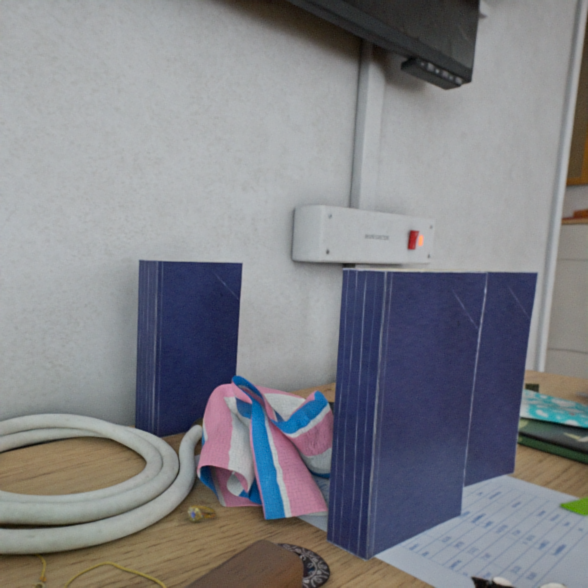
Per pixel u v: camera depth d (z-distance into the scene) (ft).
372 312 1.034
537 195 4.161
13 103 1.566
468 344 1.210
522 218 4.030
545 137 4.130
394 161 2.870
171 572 1.013
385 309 1.023
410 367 1.094
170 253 1.985
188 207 2.017
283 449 1.285
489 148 3.560
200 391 1.822
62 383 1.758
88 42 1.695
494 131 3.578
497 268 3.848
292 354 2.500
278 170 2.309
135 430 1.677
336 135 2.535
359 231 2.455
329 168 2.529
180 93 1.939
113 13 1.740
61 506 1.164
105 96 1.751
